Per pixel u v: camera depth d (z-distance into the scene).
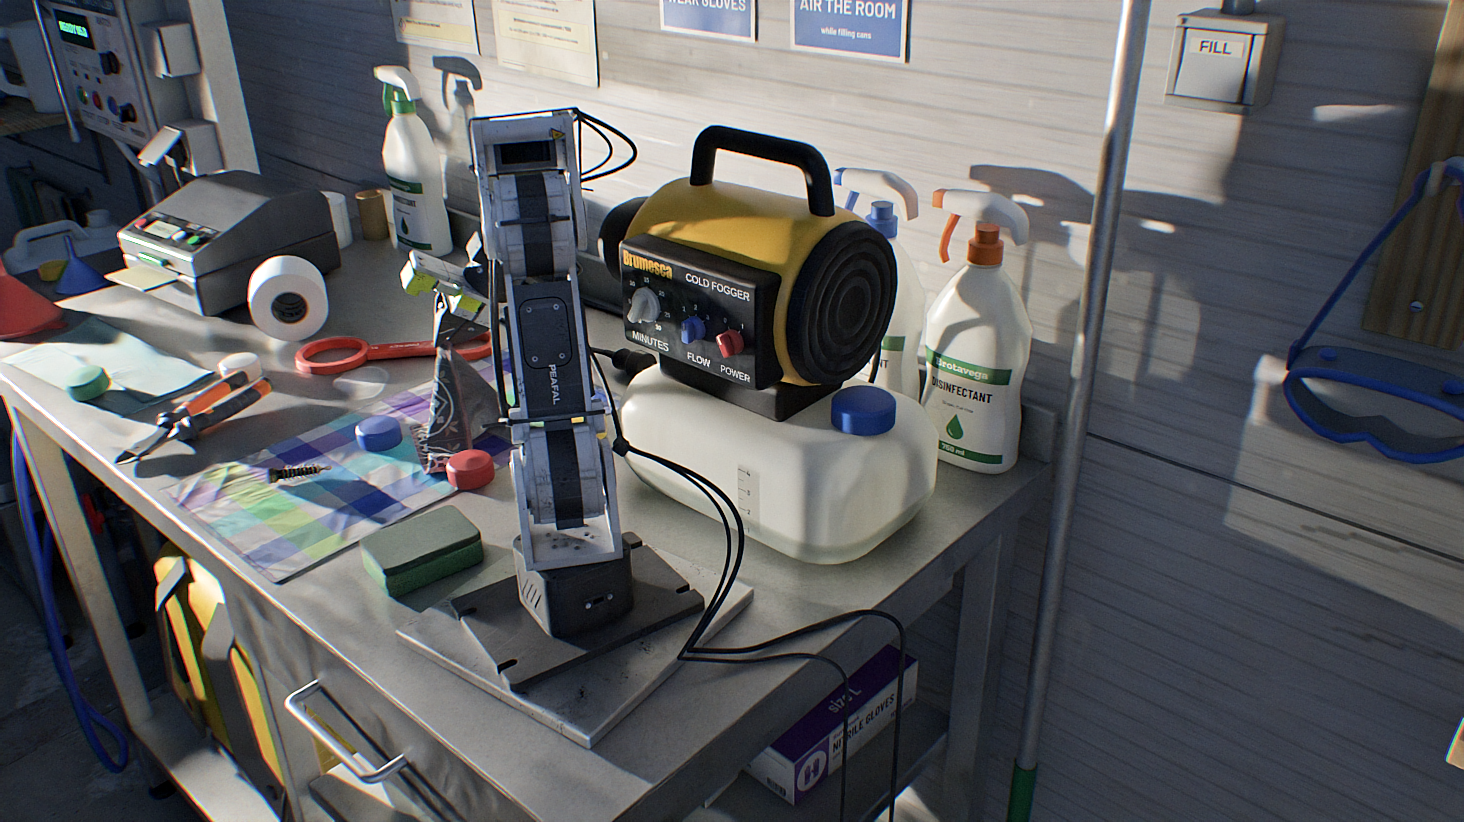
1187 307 1.034
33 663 2.258
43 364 1.437
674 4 1.324
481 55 1.615
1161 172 1.004
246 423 1.286
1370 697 1.051
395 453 1.216
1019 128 1.083
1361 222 0.908
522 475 0.873
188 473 1.190
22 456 1.704
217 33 1.684
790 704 0.908
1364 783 1.087
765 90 1.280
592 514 0.884
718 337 0.935
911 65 1.139
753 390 1.024
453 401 1.193
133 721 1.851
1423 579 0.978
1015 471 1.155
